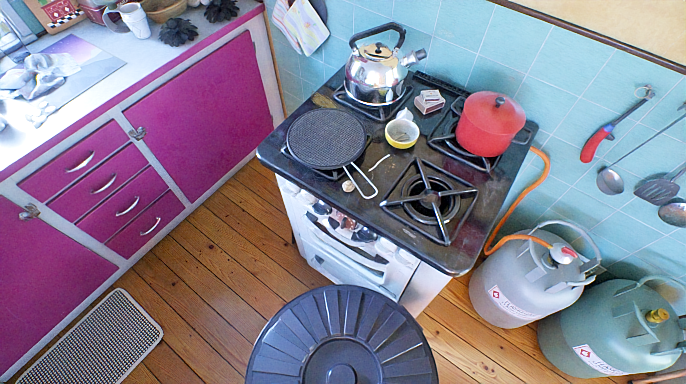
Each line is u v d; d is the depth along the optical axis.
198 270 1.602
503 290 1.185
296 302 0.977
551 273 1.102
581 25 0.772
